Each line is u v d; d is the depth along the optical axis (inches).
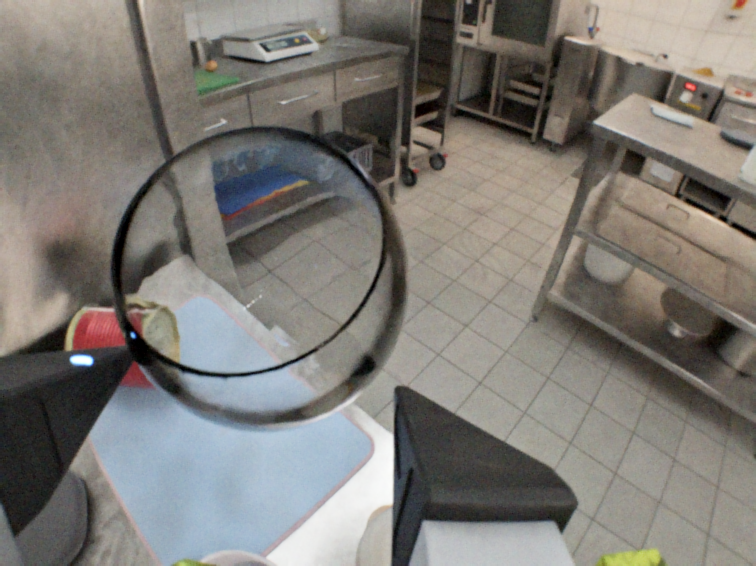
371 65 64.03
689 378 48.21
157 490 12.37
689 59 93.00
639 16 96.17
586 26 109.46
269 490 12.76
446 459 2.67
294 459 13.66
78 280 17.11
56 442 2.87
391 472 13.54
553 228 86.77
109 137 15.17
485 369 58.98
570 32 100.58
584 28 107.66
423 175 102.52
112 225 17.35
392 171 85.67
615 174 64.60
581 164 113.14
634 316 56.35
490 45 108.64
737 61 85.30
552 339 63.20
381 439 14.48
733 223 94.67
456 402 54.89
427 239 82.19
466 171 105.03
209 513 11.99
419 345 62.25
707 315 51.12
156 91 15.96
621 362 59.48
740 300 41.34
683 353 50.77
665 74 83.80
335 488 12.93
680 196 103.63
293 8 73.48
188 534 11.37
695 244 49.57
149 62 14.96
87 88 13.31
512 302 69.33
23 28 10.70
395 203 91.48
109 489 12.26
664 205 57.46
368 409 54.00
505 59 137.27
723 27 83.85
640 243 49.03
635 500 42.86
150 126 16.44
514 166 108.77
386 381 57.37
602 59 92.40
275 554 11.29
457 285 72.29
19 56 10.96
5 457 2.28
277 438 14.23
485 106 132.57
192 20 60.03
